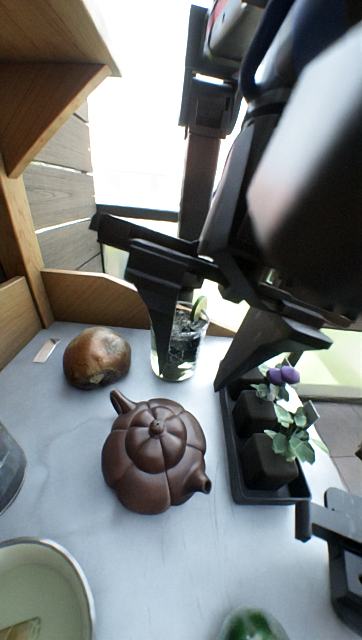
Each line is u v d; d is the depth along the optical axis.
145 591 0.121
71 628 0.093
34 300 0.322
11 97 0.186
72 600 0.102
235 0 0.100
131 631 0.104
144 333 0.379
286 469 0.157
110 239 0.105
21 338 0.302
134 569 0.130
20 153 0.217
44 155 0.348
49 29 0.128
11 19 0.118
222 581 0.128
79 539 0.140
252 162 0.074
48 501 0.158
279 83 0.064
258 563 0.138
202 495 0.176
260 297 0.114
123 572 0.128
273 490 0.177
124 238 0.104
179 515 0.162
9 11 0.112
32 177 0.328
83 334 0.268
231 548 0.145
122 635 0.103
